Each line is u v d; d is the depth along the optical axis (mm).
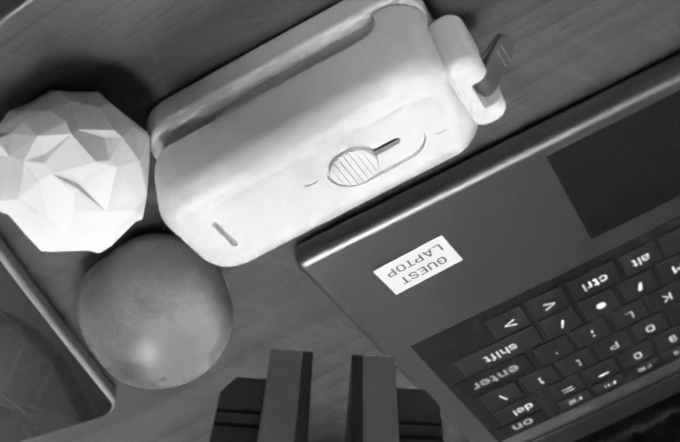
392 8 352
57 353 453
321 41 360
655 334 538
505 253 463
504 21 387
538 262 473
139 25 355
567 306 502
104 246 372
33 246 419
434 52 342
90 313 405
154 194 413
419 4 360
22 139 346
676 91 413
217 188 351
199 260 412
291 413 166
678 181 453
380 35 347
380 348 496
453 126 352
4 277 413
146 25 355
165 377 407
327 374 524
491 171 425
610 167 437
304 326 492
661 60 417
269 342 495
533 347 521
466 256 459
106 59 362
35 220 354
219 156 352
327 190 361
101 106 356
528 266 473
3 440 492
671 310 524
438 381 525
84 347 470
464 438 598
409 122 346
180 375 410
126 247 409
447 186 428
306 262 441
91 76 366
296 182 355
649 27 403
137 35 358
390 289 464
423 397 181
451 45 342
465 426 562
